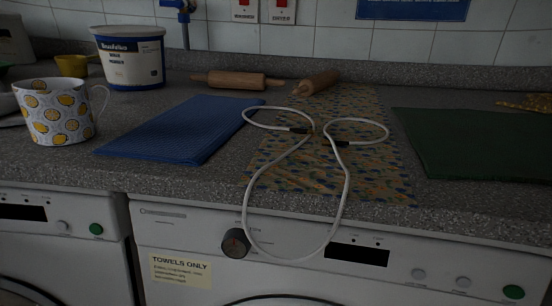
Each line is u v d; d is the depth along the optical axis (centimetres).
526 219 39.0
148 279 62.0
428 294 52.9
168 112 65.7
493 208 40.6
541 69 86.8
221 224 53.4
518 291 48.6
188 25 97.8
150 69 79.9
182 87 84.7
